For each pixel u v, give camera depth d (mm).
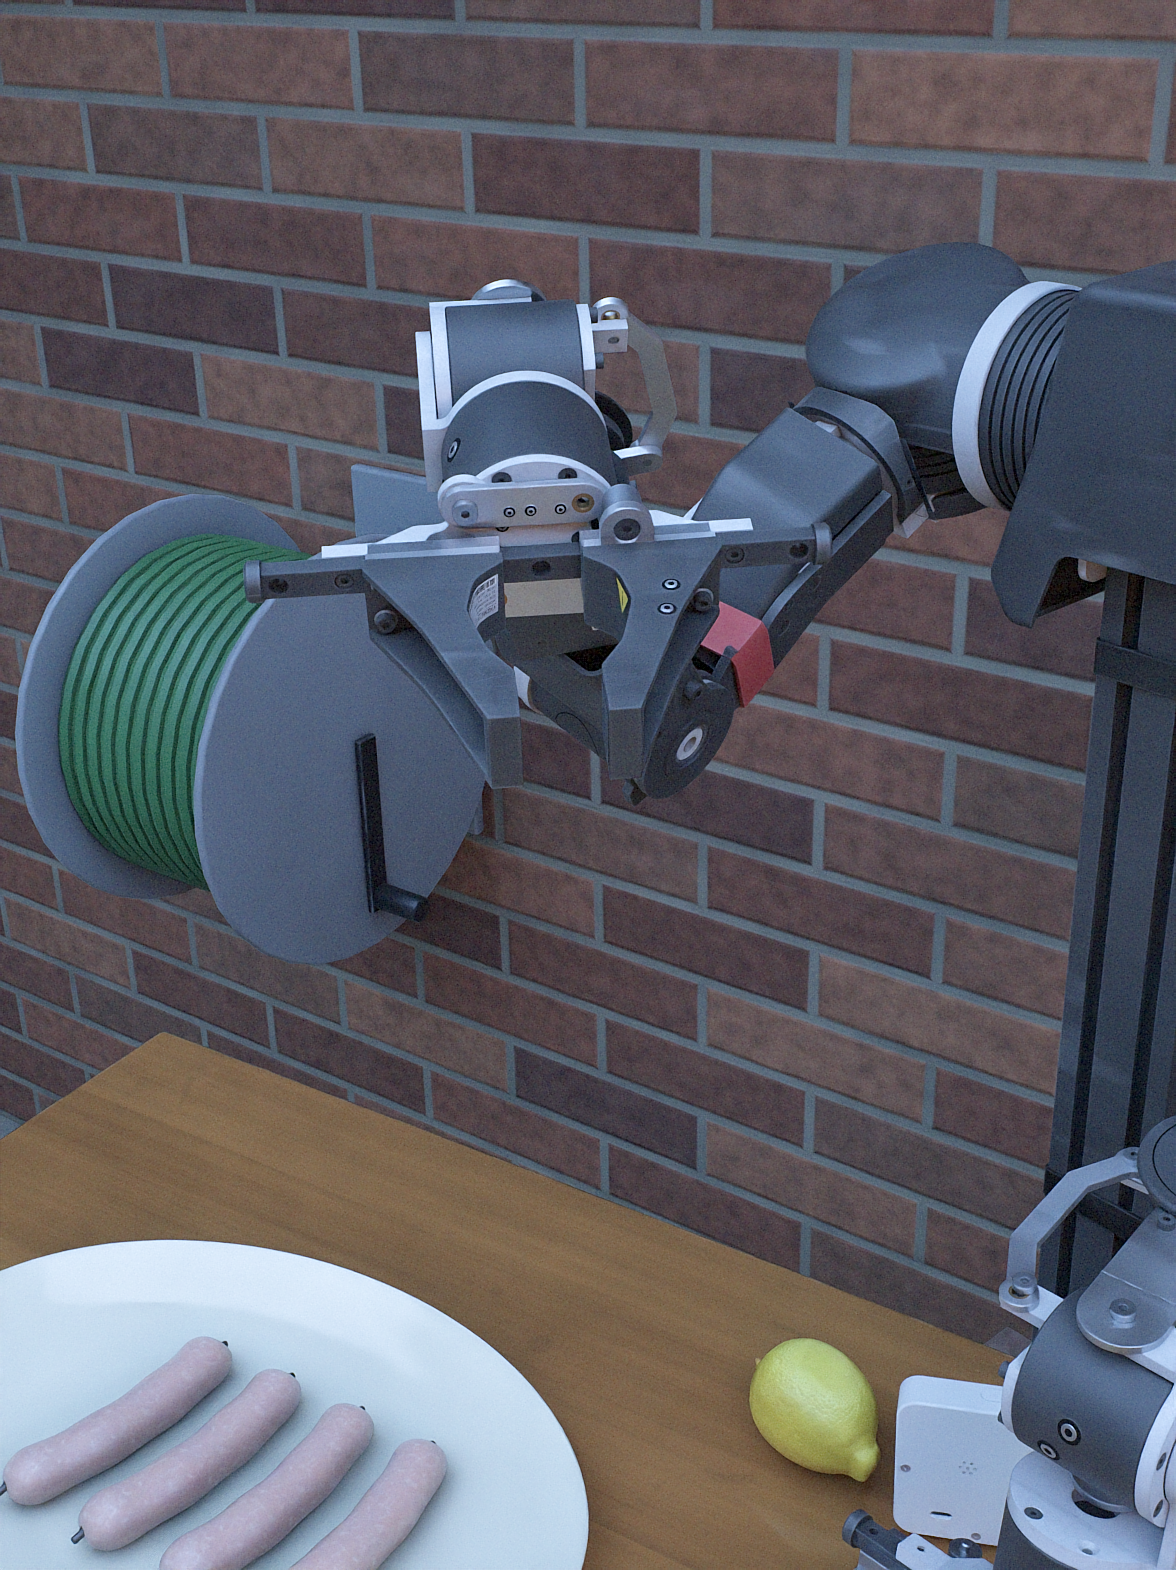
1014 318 834
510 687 524
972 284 871
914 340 861
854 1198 1609
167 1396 879
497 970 1767
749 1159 1665
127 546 1486
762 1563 820
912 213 1260
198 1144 1096
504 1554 809
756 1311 960
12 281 1813
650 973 1653
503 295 679
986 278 871
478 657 534
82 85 1664
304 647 1395
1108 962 902
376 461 1623
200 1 1552
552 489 580
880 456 863
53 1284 957
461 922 1772
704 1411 899
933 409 856
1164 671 827
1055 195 1201
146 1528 825
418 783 1545
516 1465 849
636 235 1390
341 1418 859
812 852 1502
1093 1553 611
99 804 1468
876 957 1502
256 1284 957
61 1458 846
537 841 1676
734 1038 1623
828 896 1508
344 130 1513
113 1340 937
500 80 1411
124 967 2125
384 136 1492
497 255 1470
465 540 582
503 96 1414
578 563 588
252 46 1537
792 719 1466
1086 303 775
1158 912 881
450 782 1580
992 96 1202
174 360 1723
